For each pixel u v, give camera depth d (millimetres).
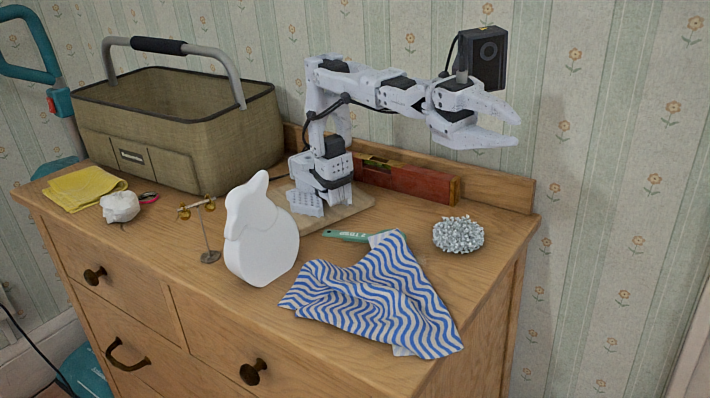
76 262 1001
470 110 521
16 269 1458
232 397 840
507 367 952
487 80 570
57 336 1589
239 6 1025
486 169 820
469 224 759
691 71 627
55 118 1440
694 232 709
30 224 1458
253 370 690
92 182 978
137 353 1034
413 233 782
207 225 838
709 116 637
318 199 825
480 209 830
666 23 620
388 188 903
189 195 930
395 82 577
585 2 661
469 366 759
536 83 745
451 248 719
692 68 625
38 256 1499
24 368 1529
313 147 741
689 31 610
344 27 899
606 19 656
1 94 1318
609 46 667
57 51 1401
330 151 749
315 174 775
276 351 676
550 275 879
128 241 810
